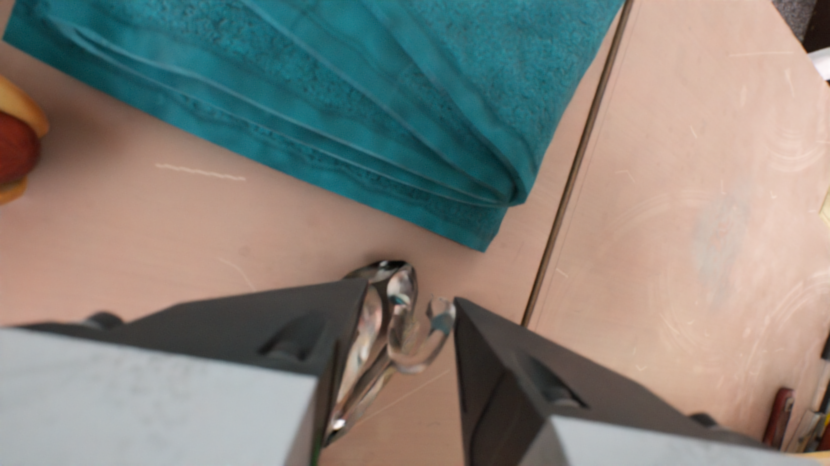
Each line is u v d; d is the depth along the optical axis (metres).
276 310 0.058
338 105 0.095
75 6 0.071
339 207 0.123
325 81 0.093
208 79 0.080
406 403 0.147
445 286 0.146
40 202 0.090
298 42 0.087
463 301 0.098
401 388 0.145
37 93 0.087
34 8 0.075
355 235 0.127
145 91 0.088
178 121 0.091
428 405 0.152
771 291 0.278
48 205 0.091
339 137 0.096
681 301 0.225
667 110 0.190
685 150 0.202
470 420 0.065
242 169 0.109
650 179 0.193
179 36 0.078
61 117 0.090
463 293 0.151
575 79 0.111
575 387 0.051
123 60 0.081
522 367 0.059
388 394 0.143
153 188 0.100
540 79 0.107
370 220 0.128
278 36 0.087
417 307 0.142
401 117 0.099
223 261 0.110
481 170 0.110
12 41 0.075
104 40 0.075
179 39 0.078
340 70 0.090
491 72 0.105
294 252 0.119
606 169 0.177
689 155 0.205
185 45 0.078
